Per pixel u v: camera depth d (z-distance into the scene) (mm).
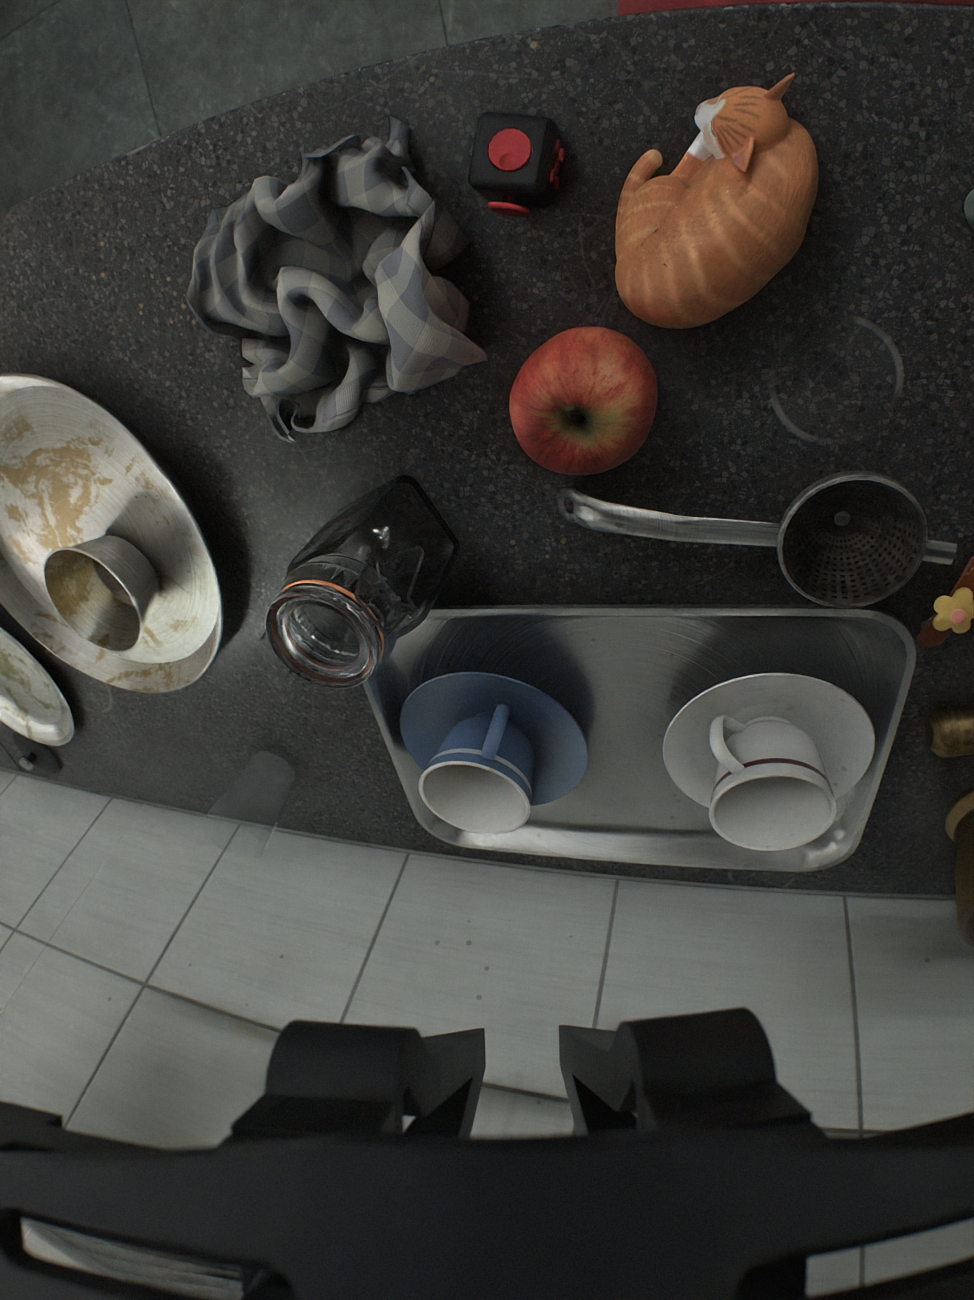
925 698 366
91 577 479
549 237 270
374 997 503
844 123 207
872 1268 284
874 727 376
